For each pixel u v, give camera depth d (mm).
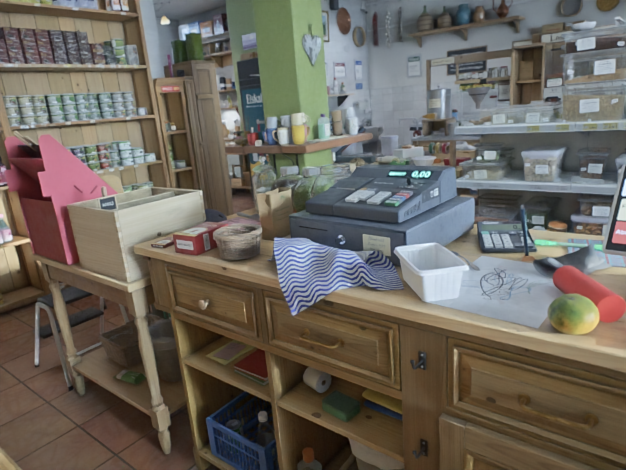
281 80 3206
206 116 4776
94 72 4109
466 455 979
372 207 1255
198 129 4707
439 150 3286
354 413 1283
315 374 1397
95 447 1984
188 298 1517
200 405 1757
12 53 3368
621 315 842
